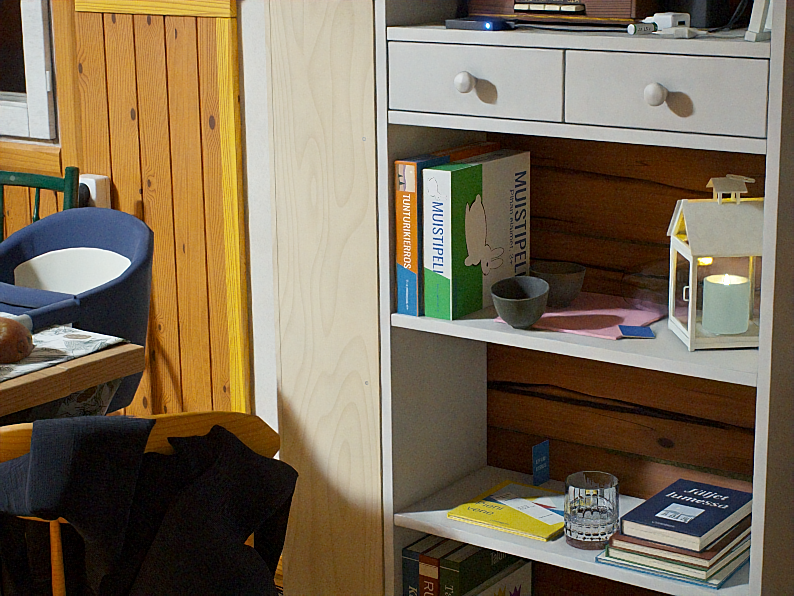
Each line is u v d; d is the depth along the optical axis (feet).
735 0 8.351
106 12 11.419
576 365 9.354
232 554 6.150
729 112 7.408
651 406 9.129
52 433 6.082
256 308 11.256
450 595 9.020
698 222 7.918
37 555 6.467
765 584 7.833
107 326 9.038
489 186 8.743
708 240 7.869
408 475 9.112
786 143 7.345
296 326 9.156
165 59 11.221
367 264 8.774
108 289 8.975
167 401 11.882
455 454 9.487
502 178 8.840
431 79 8.310
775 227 7.385
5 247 9.790
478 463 9.710
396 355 8.864
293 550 9.519
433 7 8.726
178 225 11.461
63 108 11.885
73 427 6.099
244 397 11.398
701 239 7.870
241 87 10.931
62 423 6.115
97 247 9.710
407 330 8.919
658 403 9.097
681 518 8.285
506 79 8.053
